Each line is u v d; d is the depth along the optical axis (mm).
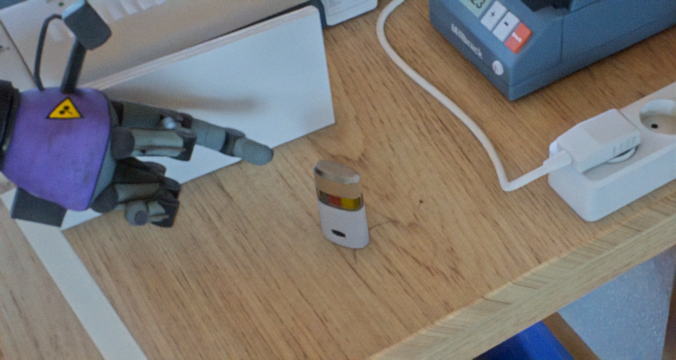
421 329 732
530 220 797
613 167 774
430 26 951
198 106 785
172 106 773
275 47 787
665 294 1304
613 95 888
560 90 893
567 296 902
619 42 909
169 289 757
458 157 842
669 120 832
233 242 786
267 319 739
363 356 718
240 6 885
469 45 896
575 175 774
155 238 789
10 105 639
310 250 780
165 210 676
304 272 766
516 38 850
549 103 882
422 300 748
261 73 795
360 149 849
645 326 1384
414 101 886
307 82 824
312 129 859
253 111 815
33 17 860
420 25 952
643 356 1425
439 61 919
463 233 789
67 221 791
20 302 751
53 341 729
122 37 852
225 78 781
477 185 821
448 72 910
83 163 639
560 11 852
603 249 802
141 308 747
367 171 833
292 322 737
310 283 760
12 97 643
